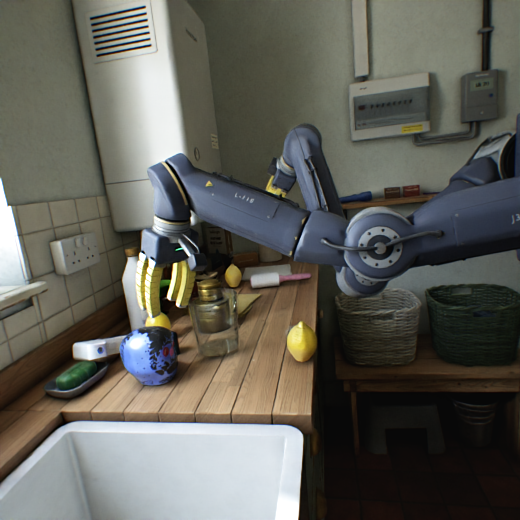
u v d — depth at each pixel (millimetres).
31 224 870
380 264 531
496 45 1646
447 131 1752
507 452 1681
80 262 981
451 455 1699
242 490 651
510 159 822
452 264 1877
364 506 1492
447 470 1620
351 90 1720
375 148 1821
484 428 1702
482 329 1553
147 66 1072
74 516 690
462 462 1653
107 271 1157
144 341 749
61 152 1002
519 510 1405
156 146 1118
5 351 778
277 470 630
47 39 978
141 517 703
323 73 1789
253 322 1061
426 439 1813
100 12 1059
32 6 933
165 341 761
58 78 1010
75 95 1076
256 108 1876
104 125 1132
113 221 1197
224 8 1802
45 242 910
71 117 1052
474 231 496
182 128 1099
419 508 1457
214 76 1878
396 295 1958
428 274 1907
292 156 909
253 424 651
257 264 1752
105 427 688
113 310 1153
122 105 1109
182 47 1132
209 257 1749
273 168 998
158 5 1032
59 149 995
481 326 1548
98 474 700
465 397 1874
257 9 1778
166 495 682
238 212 587
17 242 833
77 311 1007
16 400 779
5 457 605
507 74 1663
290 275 1377
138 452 673
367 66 1711
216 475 654
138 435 666
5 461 596
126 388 779
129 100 1103
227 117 1910
